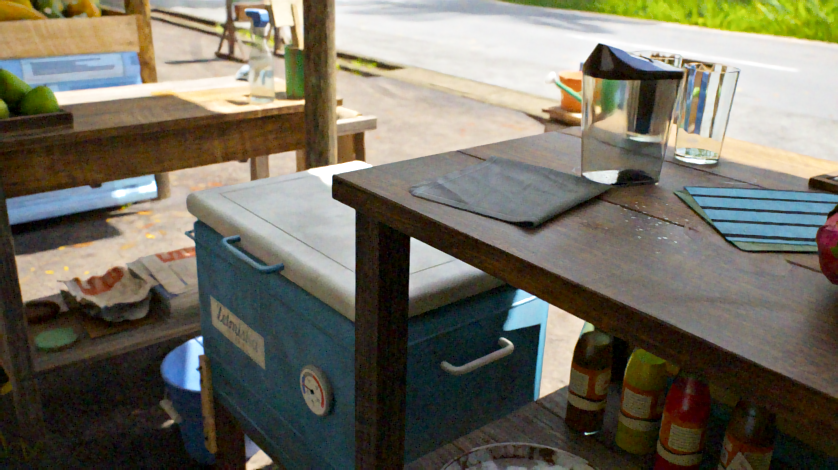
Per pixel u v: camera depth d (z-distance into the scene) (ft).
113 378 6.891
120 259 9.301
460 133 15.647
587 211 2.585
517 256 2.206
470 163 3.072
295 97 6.587
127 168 5.787
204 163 6.177
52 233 9.975
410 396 3.694
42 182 5.428
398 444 3.267
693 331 1.820
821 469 3.557
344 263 3.764
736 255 2.268
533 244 2.295
